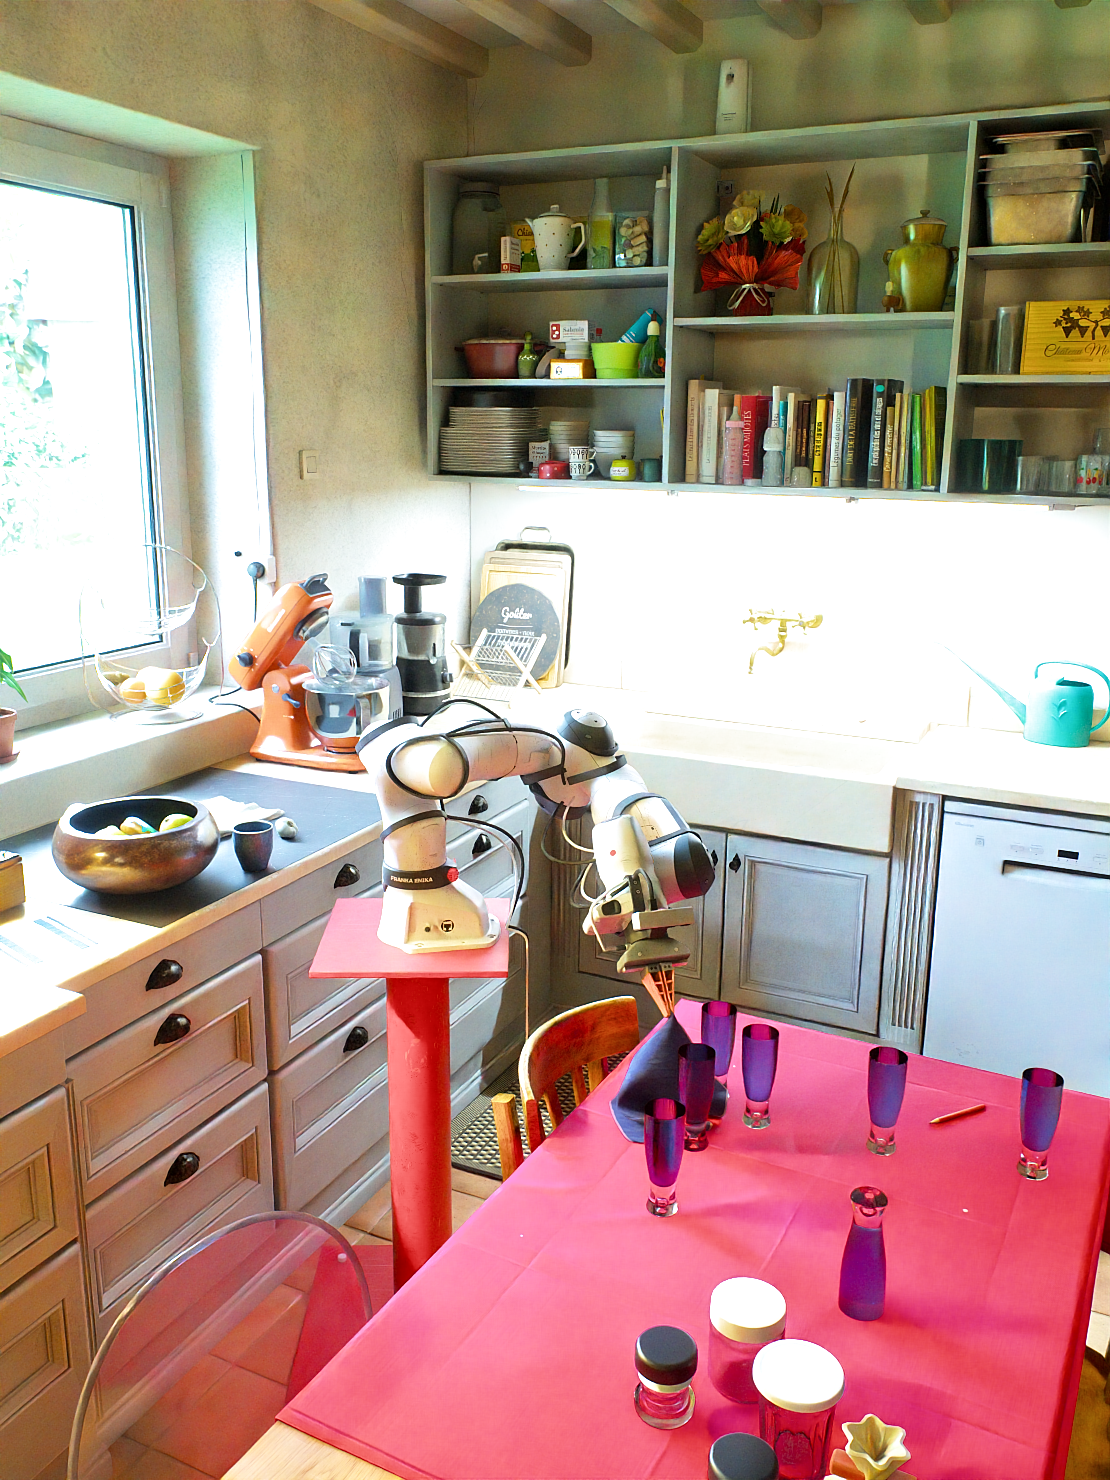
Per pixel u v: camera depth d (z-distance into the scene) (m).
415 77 3.686
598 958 3.678
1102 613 3.461
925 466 3.340
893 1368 1.386
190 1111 2.298
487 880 3.298
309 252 3.341
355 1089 2.824
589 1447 1.275
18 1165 1.881
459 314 3.903
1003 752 3.386
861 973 3.327
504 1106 1.853
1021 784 3.089
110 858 2.211
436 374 3.823
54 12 2.535
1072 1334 1.437
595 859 2.086
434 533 4.067
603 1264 1.550
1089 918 3.049
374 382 3.674
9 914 2.224
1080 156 2.964
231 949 2.366
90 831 2.428
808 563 3.785
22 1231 1.919
